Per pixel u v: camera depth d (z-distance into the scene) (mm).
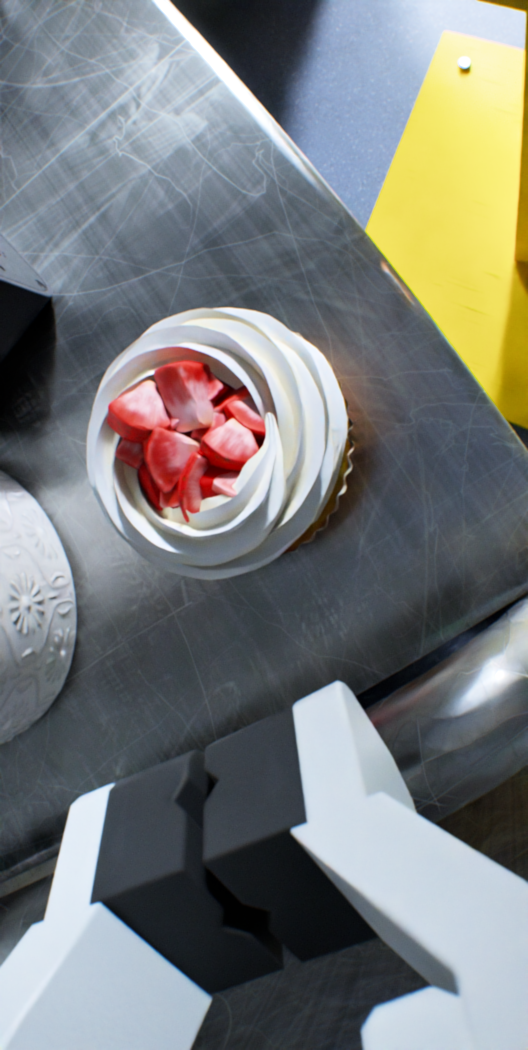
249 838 53
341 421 161
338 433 161
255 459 152
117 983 54
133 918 56
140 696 221
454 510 186
